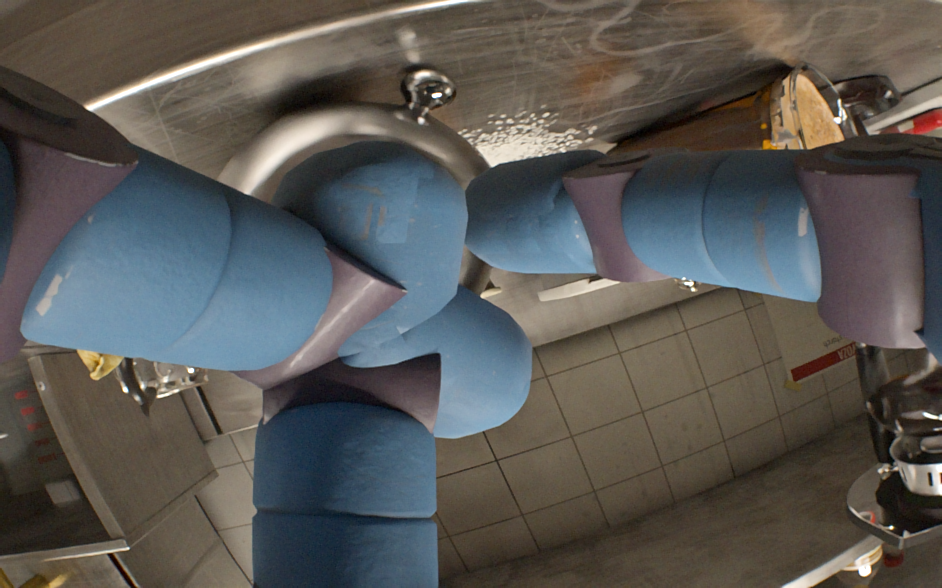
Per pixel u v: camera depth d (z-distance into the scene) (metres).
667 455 0.722
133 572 0.381
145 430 0.493
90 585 0.361
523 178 0.073
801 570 0.434
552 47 0.136
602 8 0.117
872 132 0.366
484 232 0.078
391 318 0.051
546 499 0.701
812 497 0.576
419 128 0.116
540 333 0.678
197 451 0.592
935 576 0.586
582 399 0.711
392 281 0.051
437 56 0.126
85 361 0.218
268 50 0.097
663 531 0.641
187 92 0.102
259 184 0.107
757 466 0.739
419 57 0.123
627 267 0.066
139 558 0.404
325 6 0.095
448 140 0.120
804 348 0.754
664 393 0.725
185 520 0.532
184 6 0.092
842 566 0.431
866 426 0.708
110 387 0.461
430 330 0.054
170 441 0.537
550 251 0.073
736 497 0.663
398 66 0.125
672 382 0.727
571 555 0.653
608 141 0.272
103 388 0.447
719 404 0.734
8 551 0.351
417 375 0.053
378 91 0.138
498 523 0.692
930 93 0.265
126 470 0.421
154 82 0.092
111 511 0.364
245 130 0.134
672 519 0.667
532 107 0.187
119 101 0.093
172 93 0.099
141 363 0.333
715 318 0.738
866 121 0.339
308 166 0.051
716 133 0.210
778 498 0.612
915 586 0.591
